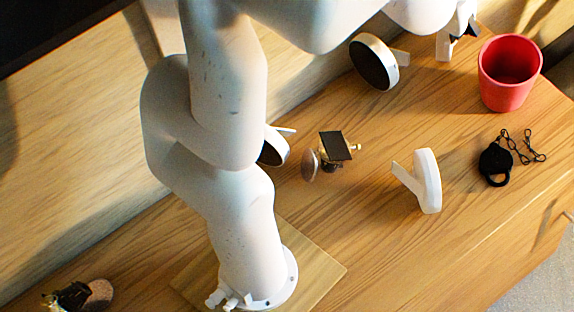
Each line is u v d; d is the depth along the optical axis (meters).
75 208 1.257
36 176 1.154
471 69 1.487
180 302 1.303
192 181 1.034
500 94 1.379
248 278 1.204
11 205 1.162
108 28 1.052
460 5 1.263
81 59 1.058
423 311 1.443
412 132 1.432
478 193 1.377
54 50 0.935
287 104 1.441
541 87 1.466
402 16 1.070
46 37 0.912
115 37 1.070
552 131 1.426
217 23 0.847
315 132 1.436
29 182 1.153
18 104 1.043
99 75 1.098
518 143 1.418
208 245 1.336
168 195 1.387
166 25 1.089
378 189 1.384
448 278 1.401
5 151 1.084
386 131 1.434
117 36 1.071
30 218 1.207
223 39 0.852
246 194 1.021
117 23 1.056
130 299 1.307
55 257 1.310
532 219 1.499
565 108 1.446
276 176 1.399
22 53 0.907
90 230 1.320
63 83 1.067
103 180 1.254
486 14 1.707
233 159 0.964
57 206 1.227
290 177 1.398
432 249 1.334
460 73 1.483
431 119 1.443
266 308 1.276
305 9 0.803
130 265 1.333
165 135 1.033
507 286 1.754
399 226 1.354
